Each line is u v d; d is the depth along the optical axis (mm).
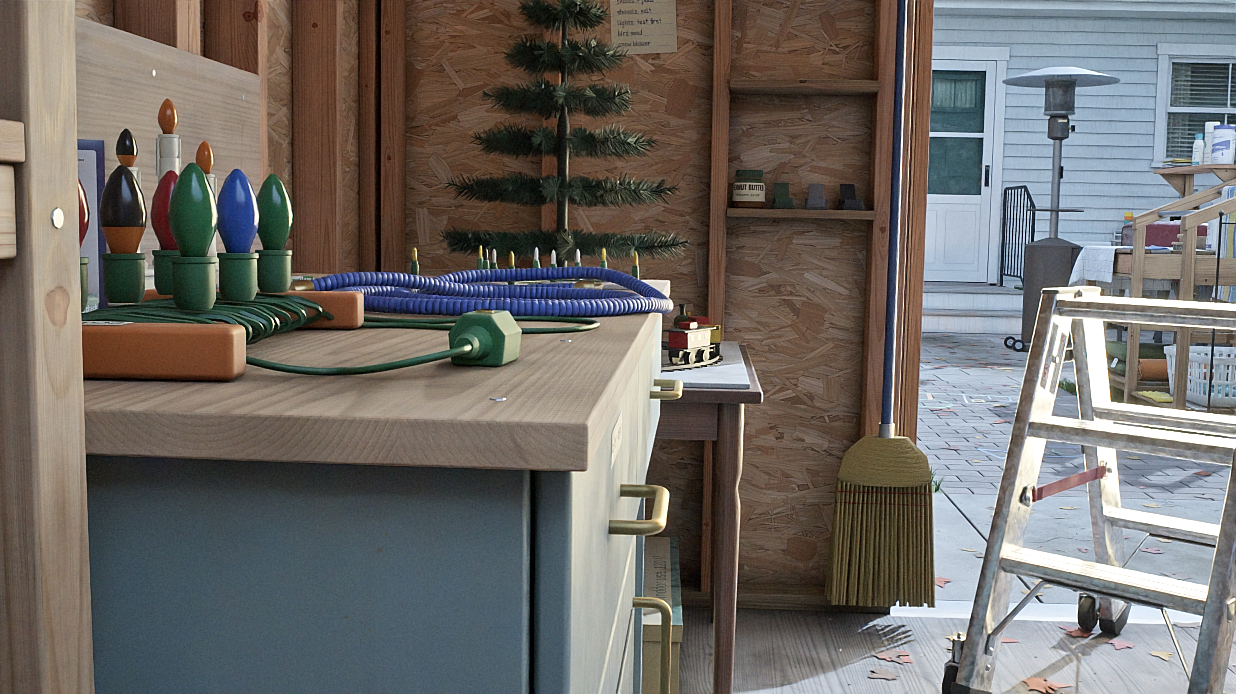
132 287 747
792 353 2789
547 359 752
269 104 2156
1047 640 2579
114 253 747
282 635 559
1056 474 4341
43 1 440
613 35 2743
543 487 555
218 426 530
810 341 2783
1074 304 2223
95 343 617
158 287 830
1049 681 2338
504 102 2213
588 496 637
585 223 2792
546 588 560
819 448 2807
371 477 548
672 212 2775
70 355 468
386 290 1275
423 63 2780
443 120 2791
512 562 548
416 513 548
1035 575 2135
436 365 711
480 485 545
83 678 482
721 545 1984
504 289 1290
